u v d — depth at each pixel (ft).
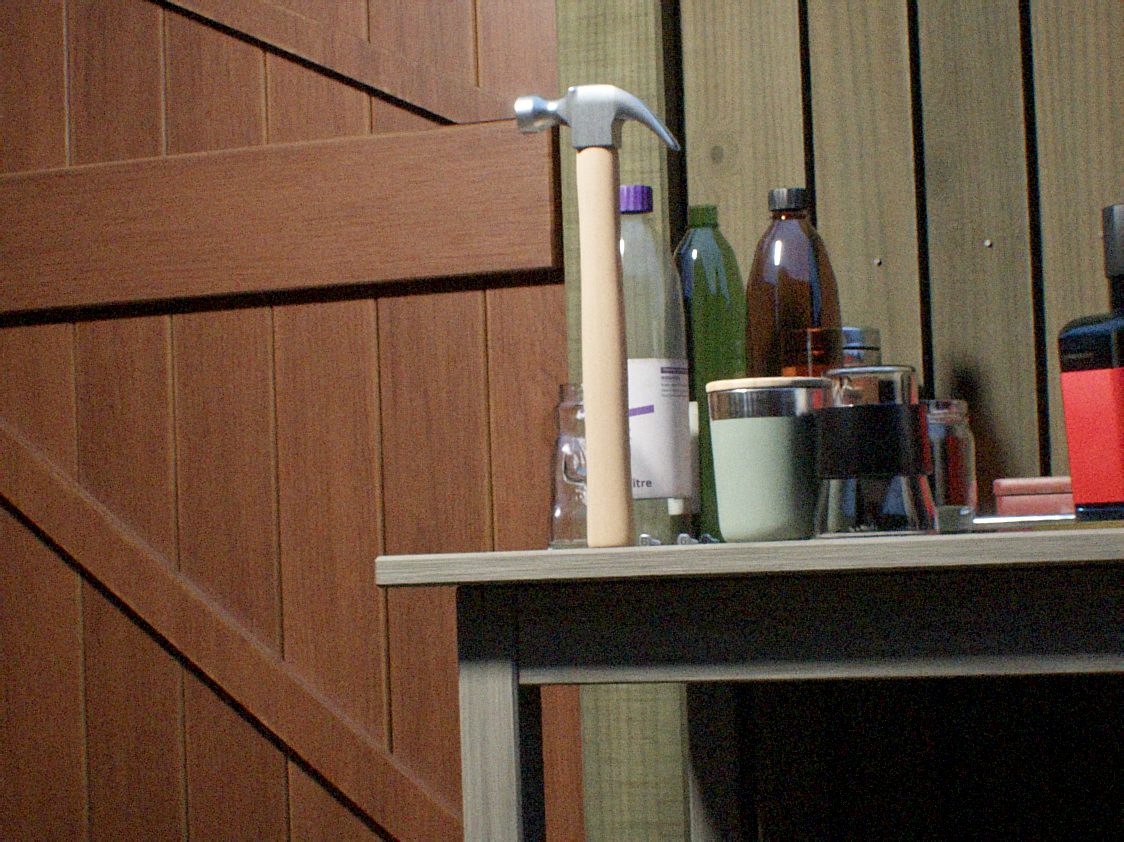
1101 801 7.940
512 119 8.819
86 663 9.455
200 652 9.204
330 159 9.053
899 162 8.186
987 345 8.088
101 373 9.454
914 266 8.158
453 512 8.939
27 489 9.477
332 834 9.083
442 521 8.953
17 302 9.505
